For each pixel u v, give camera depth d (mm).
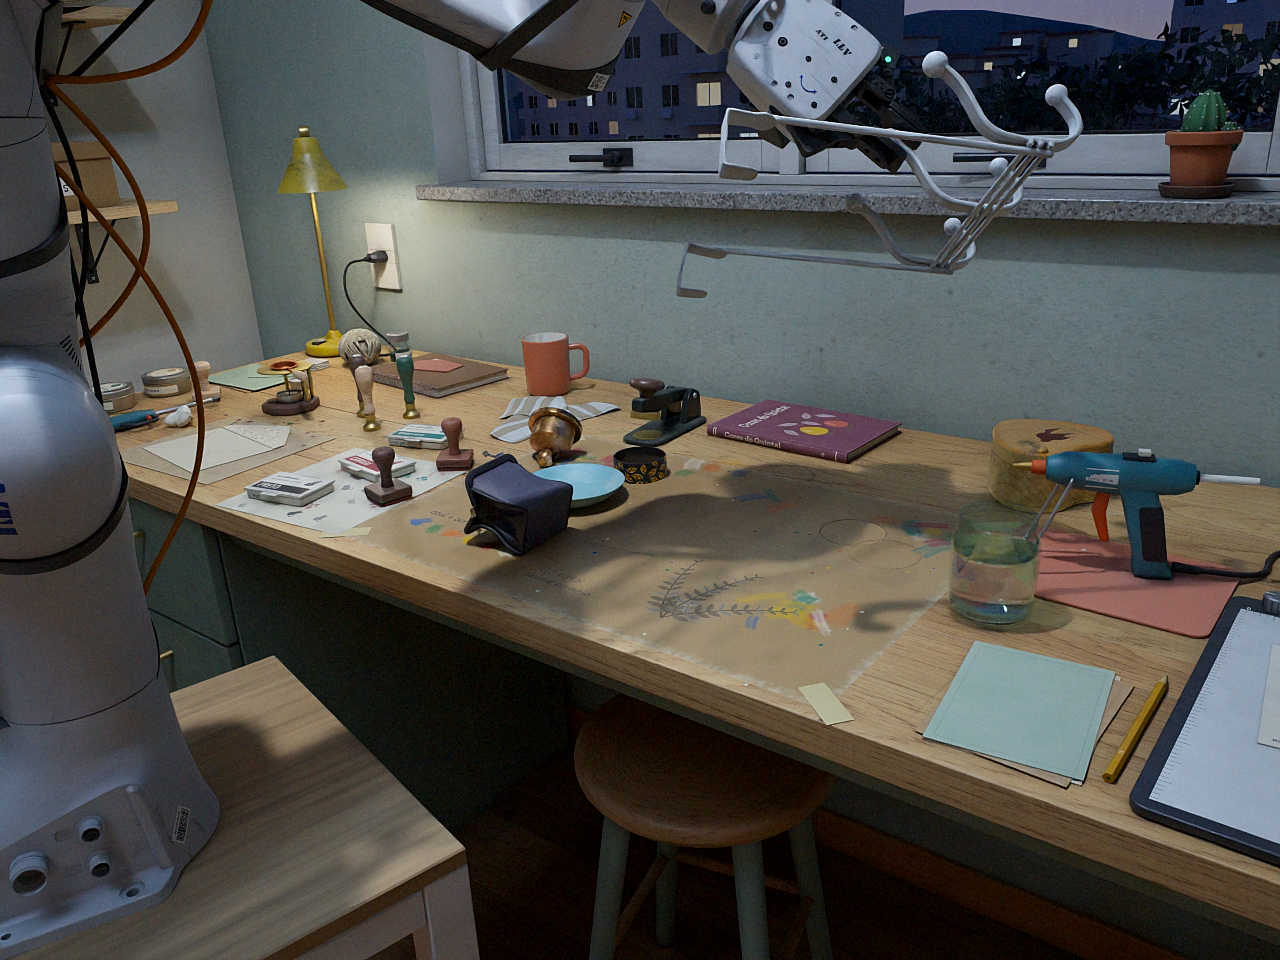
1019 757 679
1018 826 659
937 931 1499
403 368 1461
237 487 1248
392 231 1862
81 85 1863
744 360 1489
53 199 626
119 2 1889
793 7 848
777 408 1408
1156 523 887
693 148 1534
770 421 1354
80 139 1878
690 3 847
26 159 600
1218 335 1105
